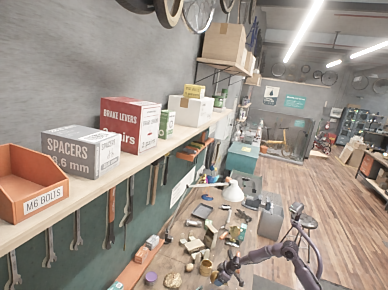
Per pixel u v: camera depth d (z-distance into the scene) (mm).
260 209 4046
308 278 1009
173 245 1646
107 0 721
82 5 638
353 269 2946
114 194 933
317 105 7170
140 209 1252
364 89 10155
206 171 3031
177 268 1455
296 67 10787
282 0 3743
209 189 2566
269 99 7595
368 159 5972
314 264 2931
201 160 2466
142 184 1206
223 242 1753
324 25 6360
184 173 1937
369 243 3545
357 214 4402
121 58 850
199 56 1700
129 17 841
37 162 461
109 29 758
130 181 1048
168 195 1660
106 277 1062
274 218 3218
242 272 1500
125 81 905
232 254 1644
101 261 989
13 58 501
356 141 7797
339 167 7257
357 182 6150
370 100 10172
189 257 1558
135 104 690
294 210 1366
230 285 1390
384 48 6663
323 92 7038
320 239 3462
